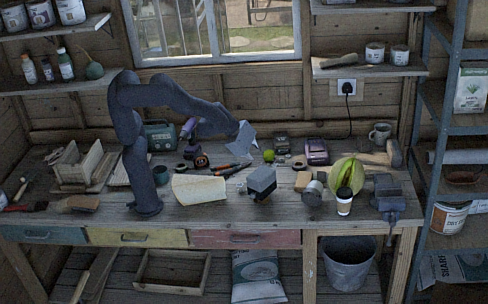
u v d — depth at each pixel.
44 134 2.341
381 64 1.817
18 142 2.316
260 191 1.715
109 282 2.414
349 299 2.167
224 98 2.168
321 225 1.691
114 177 1.992
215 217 1.761
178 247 1.895
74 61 2.145
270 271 2.259
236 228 1.745
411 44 1.877
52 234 1.911
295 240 1.767
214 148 2.175
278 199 1.813
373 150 2.027
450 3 1.628
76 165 1.930
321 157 1.959
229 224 1.737
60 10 1.798
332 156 2.022
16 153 2.295
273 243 1.789
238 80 2.117
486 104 1.736
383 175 1.728
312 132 2.162
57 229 1.887
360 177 1.702
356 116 2.159
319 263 2.388
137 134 1.637
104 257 2.507
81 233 1.882
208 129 1.663
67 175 1.970
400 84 2.037
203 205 1.829
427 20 1.754
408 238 1.735
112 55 2.107
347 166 1.740
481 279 2.153
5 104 2.206
